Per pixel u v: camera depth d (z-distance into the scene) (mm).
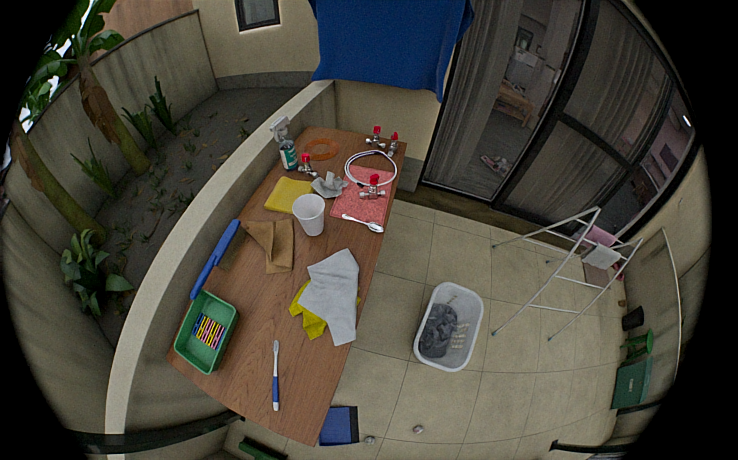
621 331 851
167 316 442
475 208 1688
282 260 584
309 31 2117
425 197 1738
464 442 725
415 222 1598
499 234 1545
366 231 670
